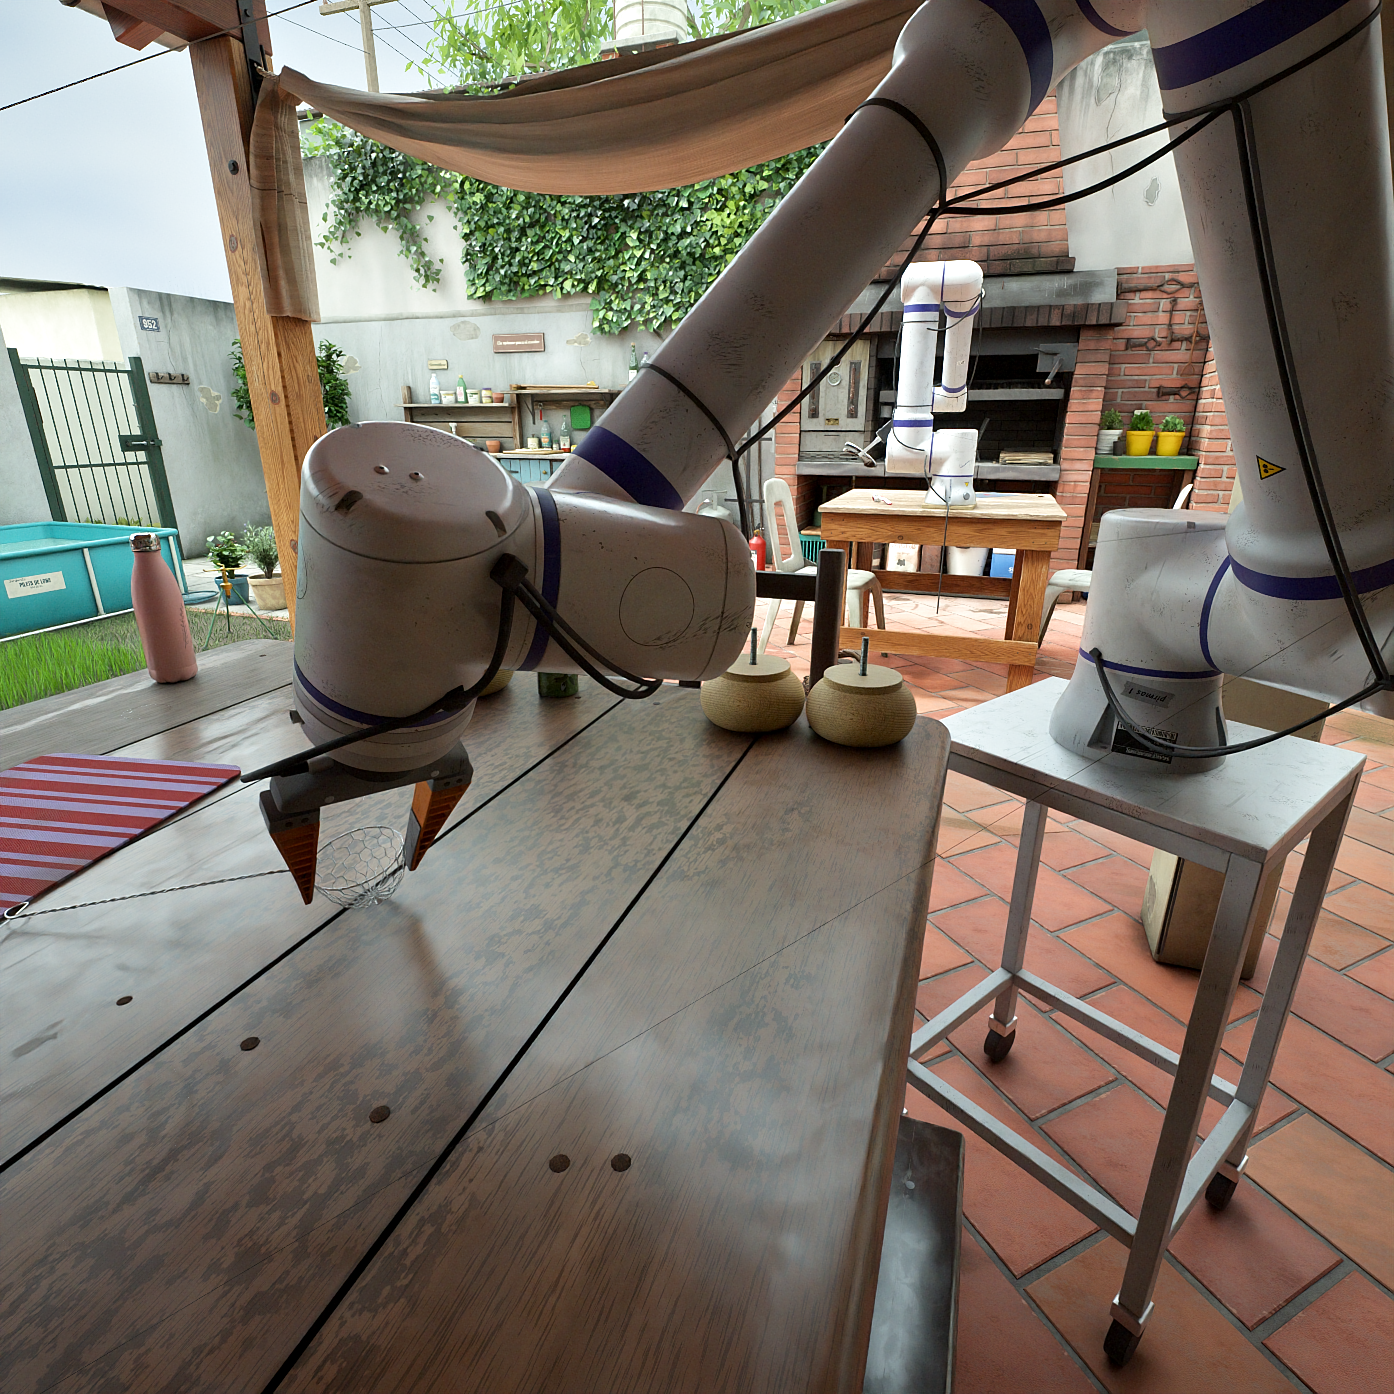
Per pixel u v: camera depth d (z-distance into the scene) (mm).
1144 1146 1302
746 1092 431
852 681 878
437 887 620
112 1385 301
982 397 4949
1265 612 741
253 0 2130
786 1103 424
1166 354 4881
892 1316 638
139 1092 431
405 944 553
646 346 6345
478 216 6349
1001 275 4871
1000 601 5178
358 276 7007
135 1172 386
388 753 428
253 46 2140
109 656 3779
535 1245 351
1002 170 4758
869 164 538
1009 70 542
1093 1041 1521
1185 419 4953
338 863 611
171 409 6489
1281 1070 1453
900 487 5901
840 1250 349
